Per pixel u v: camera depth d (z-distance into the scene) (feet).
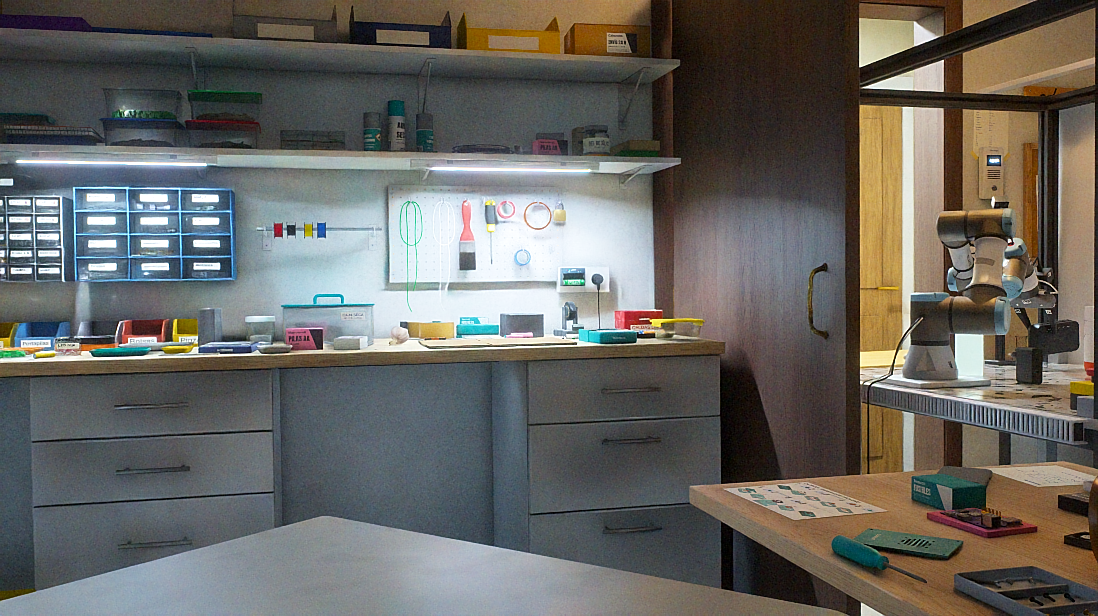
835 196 7.424
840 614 1.882
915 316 7.700
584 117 10.627
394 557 2.301
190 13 9.623
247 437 8.072
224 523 8.045
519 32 9.528
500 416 9.924
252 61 9.447
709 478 9.084
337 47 9.019
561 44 10.543
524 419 8.797
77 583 2.129
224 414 8.023
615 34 9.883
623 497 8.884
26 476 9.373
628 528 8.760
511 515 9.464
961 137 11.747
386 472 10.206
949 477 4.613
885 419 16.468
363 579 2.133
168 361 7.809
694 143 10.115
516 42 9.522
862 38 16.265
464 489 10.412
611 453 8.845
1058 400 6.610
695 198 10.116
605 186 10.705
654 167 10.183
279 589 2.070
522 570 2.186
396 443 10.224
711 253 9.739
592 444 8.799
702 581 9.094
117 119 8.784
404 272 10.126
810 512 4.436
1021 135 11.981
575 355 8.629
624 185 10.748
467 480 10.417
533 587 2.063
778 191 8.324
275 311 9.892
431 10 10.195
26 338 8.769
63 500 7.744
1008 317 7.455
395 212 10.088
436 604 1.961
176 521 7.954
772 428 8.516
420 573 2.172
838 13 7.333
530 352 8.529
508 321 9.879
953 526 4.153
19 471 9.357
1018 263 8.220
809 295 7.551
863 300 16.309
